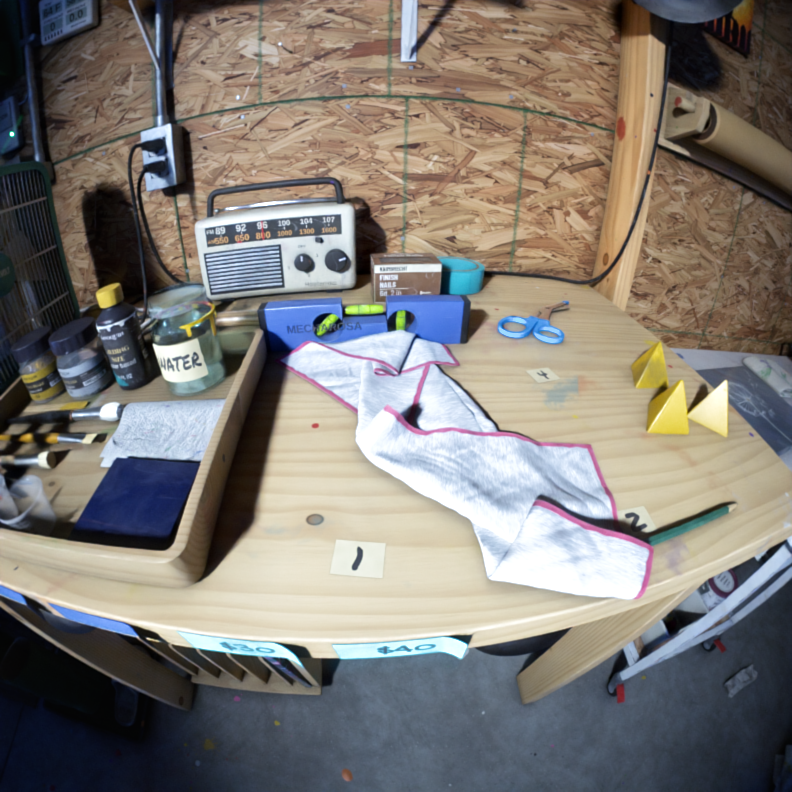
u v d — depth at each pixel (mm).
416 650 181
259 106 450
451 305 394
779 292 706
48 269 373
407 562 205
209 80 405
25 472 225
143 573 163
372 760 644
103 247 540
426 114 488
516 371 378
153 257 574
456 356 399
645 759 552
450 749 669
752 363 665
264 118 465
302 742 669
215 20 338
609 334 469
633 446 285
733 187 541
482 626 172
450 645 176
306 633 167
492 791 563
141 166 469
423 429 295
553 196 581
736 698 605
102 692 624
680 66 394
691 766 490
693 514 221
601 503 230
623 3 328
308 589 188
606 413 322
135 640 814
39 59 275
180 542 168
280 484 250
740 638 765
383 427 263
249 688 725
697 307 731
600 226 615
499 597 186
